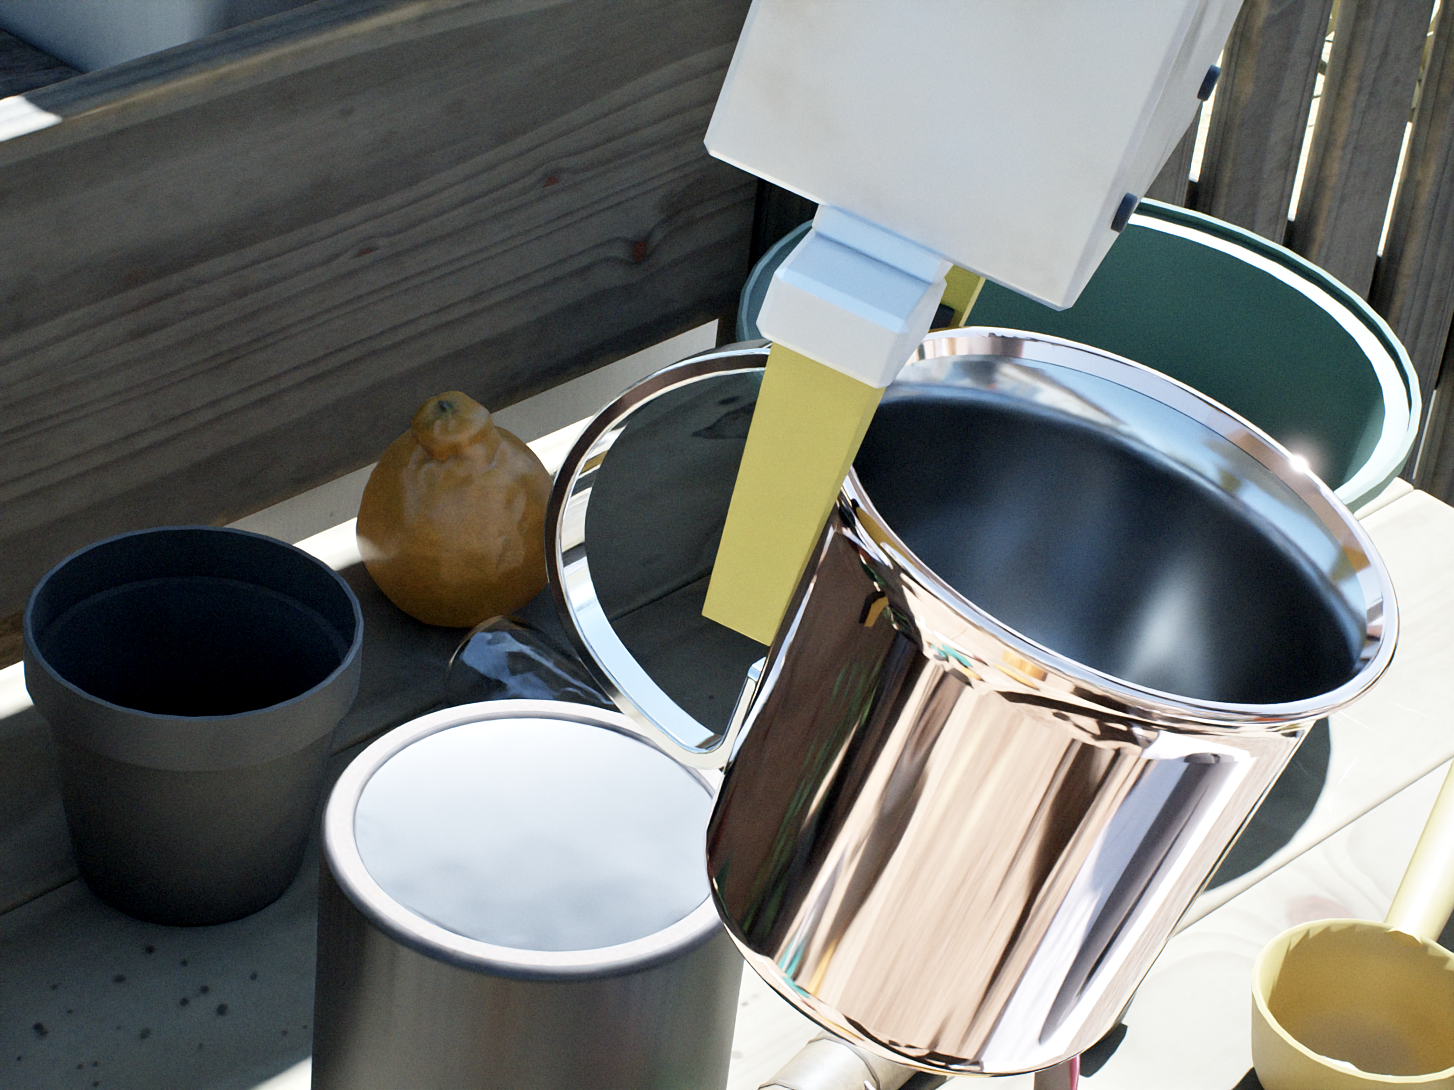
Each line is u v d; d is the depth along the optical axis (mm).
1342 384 1257
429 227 1324
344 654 1090
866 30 520
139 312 1237
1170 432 630
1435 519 1350
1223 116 2012
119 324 1233
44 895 1097
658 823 875
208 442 1293
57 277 1202
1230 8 570
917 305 530
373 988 846
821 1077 1023
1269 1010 1078
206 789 1048
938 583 553
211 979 1072
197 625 1120
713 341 1605
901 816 579
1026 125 518
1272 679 618
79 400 1236
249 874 1082
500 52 1307
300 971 1078
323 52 1242
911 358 610
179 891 1078
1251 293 1293
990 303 1320
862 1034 604
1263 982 1066
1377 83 2098
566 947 834
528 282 1380
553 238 1378
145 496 1282
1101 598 645
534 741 897
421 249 1327
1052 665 547
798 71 526
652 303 1442
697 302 1463
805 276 526
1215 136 2021
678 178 1416
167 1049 1045
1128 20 507
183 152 1217
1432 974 1078
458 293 1353
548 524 653
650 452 1335
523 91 1326
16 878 1101
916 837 580
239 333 1278
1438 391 2387
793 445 548
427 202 1317
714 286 1466
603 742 900
